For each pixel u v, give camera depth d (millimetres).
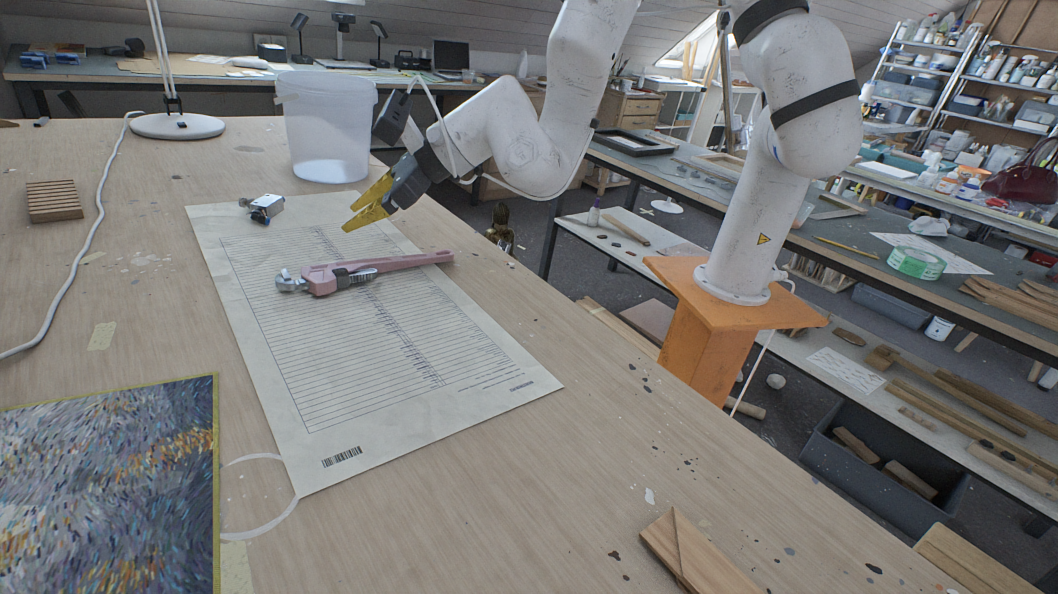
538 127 590
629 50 4488
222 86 2231
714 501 479
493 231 2515
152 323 586
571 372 616
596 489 471
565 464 492
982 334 1220
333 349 589
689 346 874
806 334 1734
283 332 603
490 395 559
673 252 2175
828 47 566
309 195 968
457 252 852
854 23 5689
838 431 1867
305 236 821
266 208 838
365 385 545
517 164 581
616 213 2511
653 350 2198
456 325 665
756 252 763
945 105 4869
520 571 394
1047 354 1138
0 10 2195
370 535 402
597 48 573
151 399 486
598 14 563
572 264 2890
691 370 870
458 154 630
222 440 460
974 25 4478
